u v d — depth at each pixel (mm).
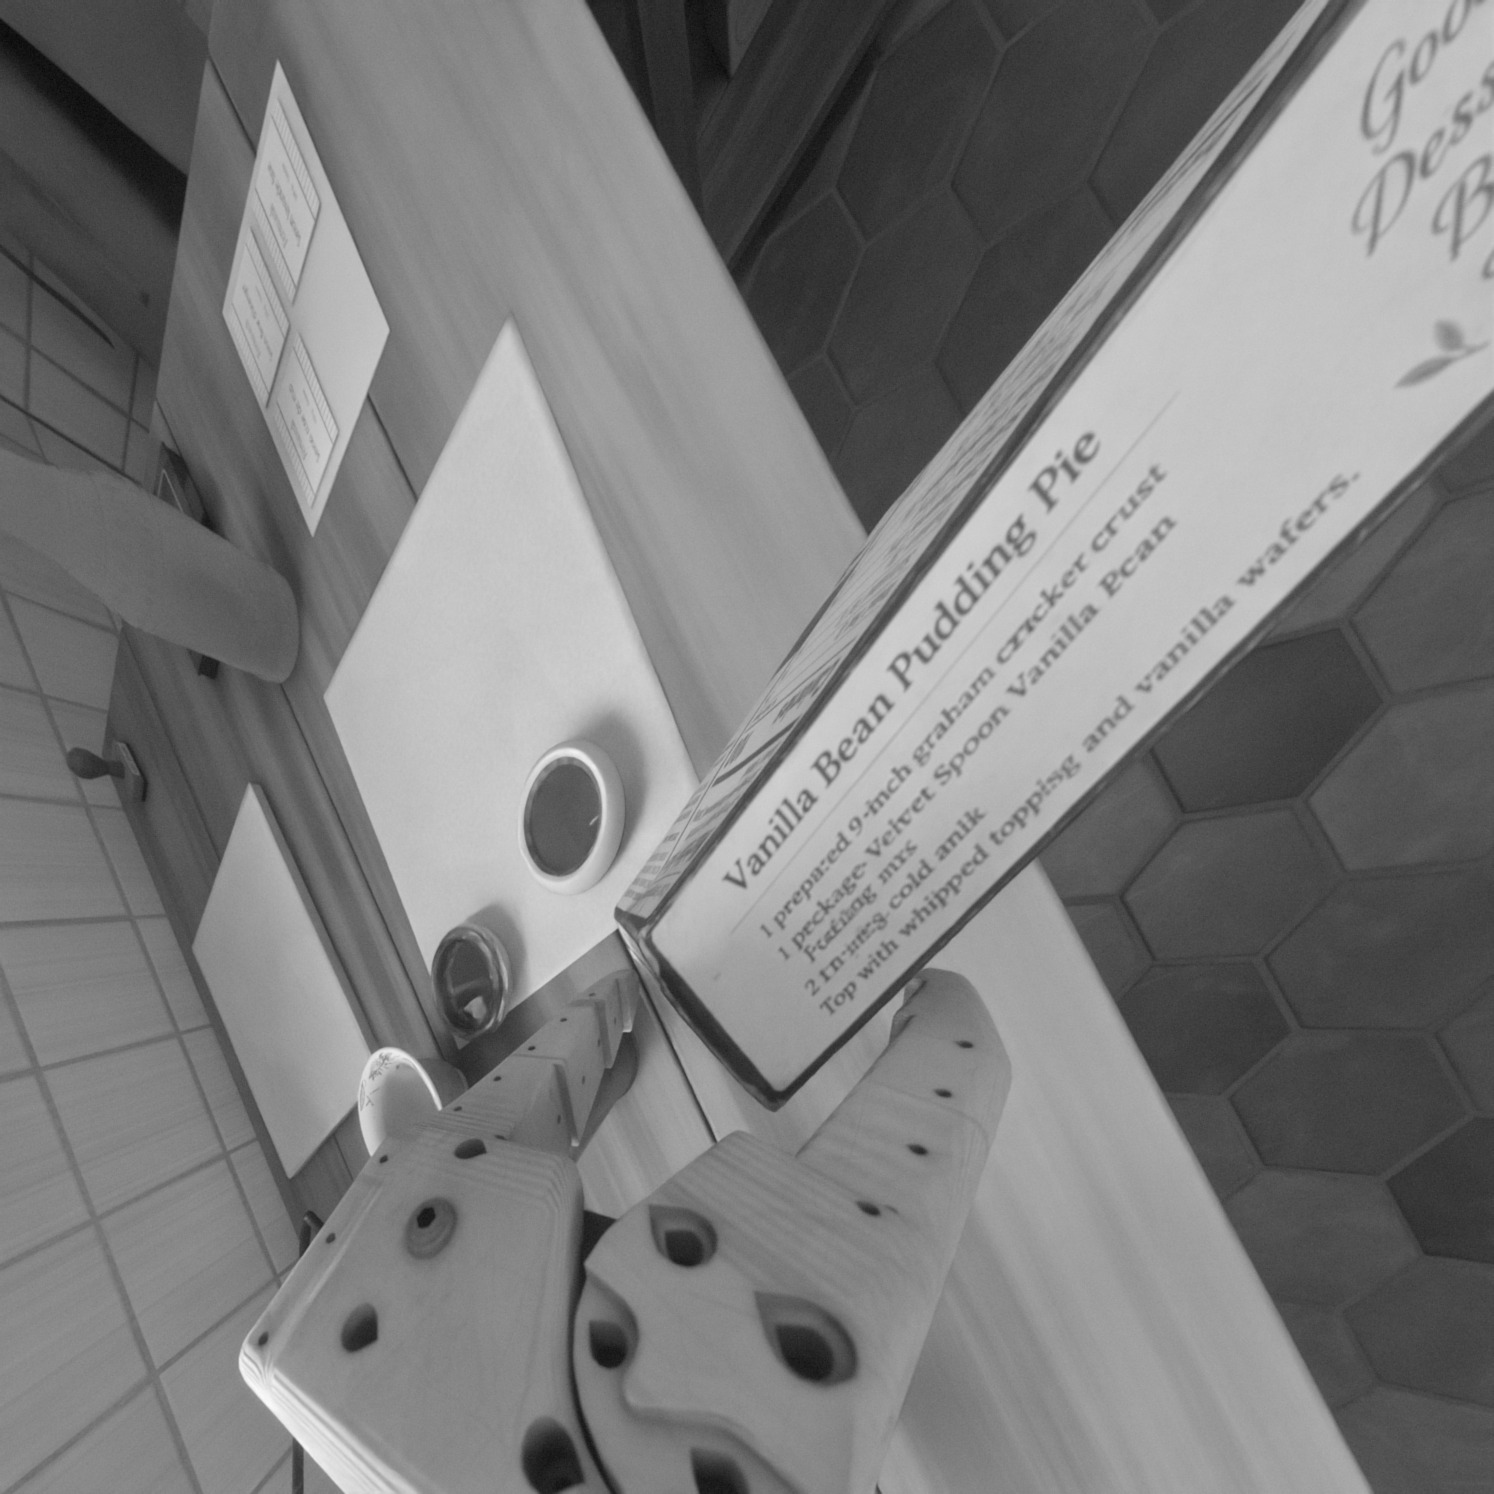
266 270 297
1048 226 606
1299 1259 657
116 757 521
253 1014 472
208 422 358
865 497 744
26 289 627
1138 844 663
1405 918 564
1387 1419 642
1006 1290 196
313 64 257
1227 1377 167
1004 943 176
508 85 210
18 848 490
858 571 86
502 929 299
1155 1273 171
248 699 396
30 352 665
